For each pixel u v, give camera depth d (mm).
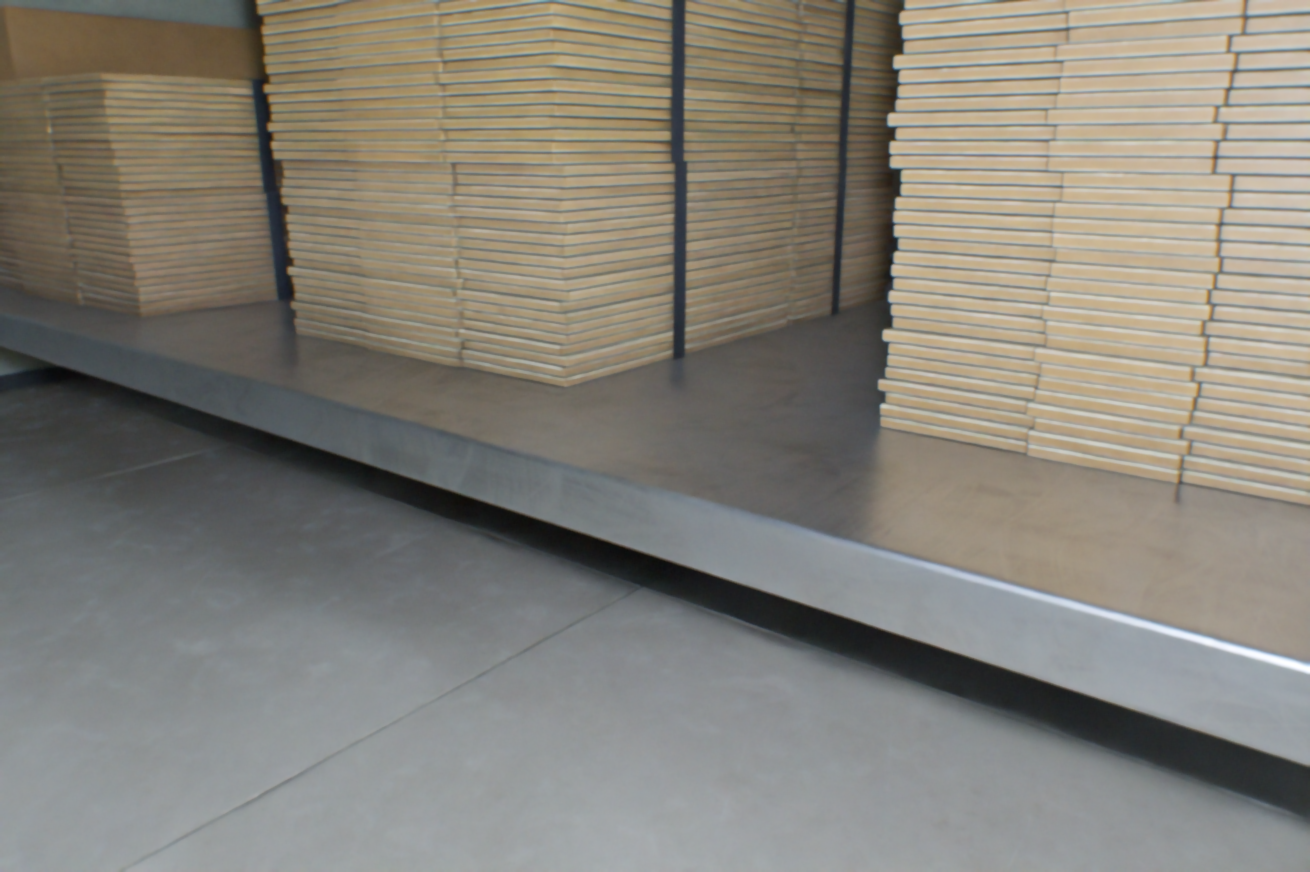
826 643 672
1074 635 292
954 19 408
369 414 494
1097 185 384
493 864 466
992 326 424
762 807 506
